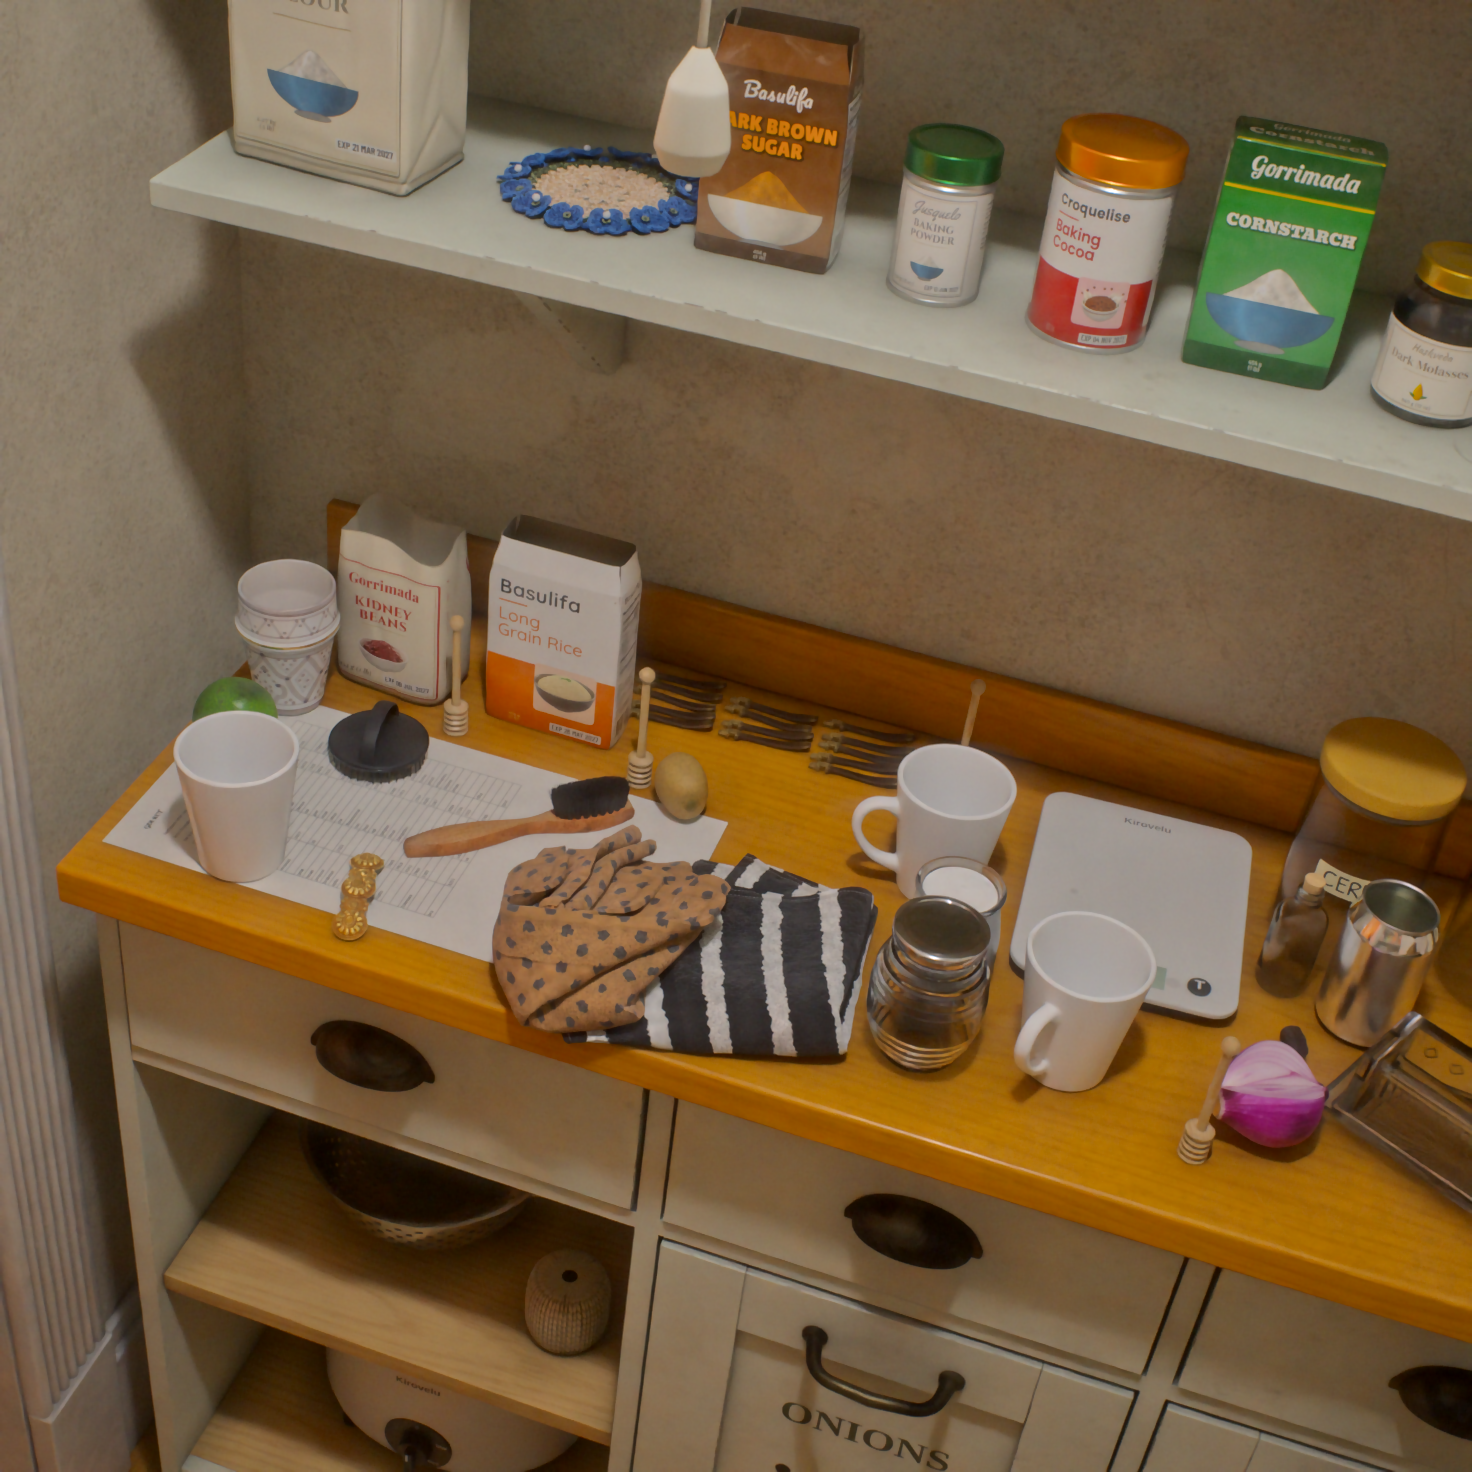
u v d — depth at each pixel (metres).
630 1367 1.698
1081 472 1.592
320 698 1.691
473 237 1.360
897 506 1.659
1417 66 1.352
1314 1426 1.478
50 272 1.457
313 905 1.506
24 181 1.396
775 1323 1.602
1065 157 1.260
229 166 1.416
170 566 1.752
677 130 0.533
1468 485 1.222
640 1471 1.769
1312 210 1.238
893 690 1.736
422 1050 1.556
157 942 1.585
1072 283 1.290
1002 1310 1.513
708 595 1.764
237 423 1.802
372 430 1.780
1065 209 1.273
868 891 1.516
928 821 1.512
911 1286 1.529
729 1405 1.691
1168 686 1.671
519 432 1.734
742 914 1.496
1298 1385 1.460
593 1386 1.812
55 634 1.598
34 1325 1.826
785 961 1.457
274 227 1.376
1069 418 1.273
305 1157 1.846
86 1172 1.900
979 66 1.444
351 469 1.810
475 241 1.355
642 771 1.642
